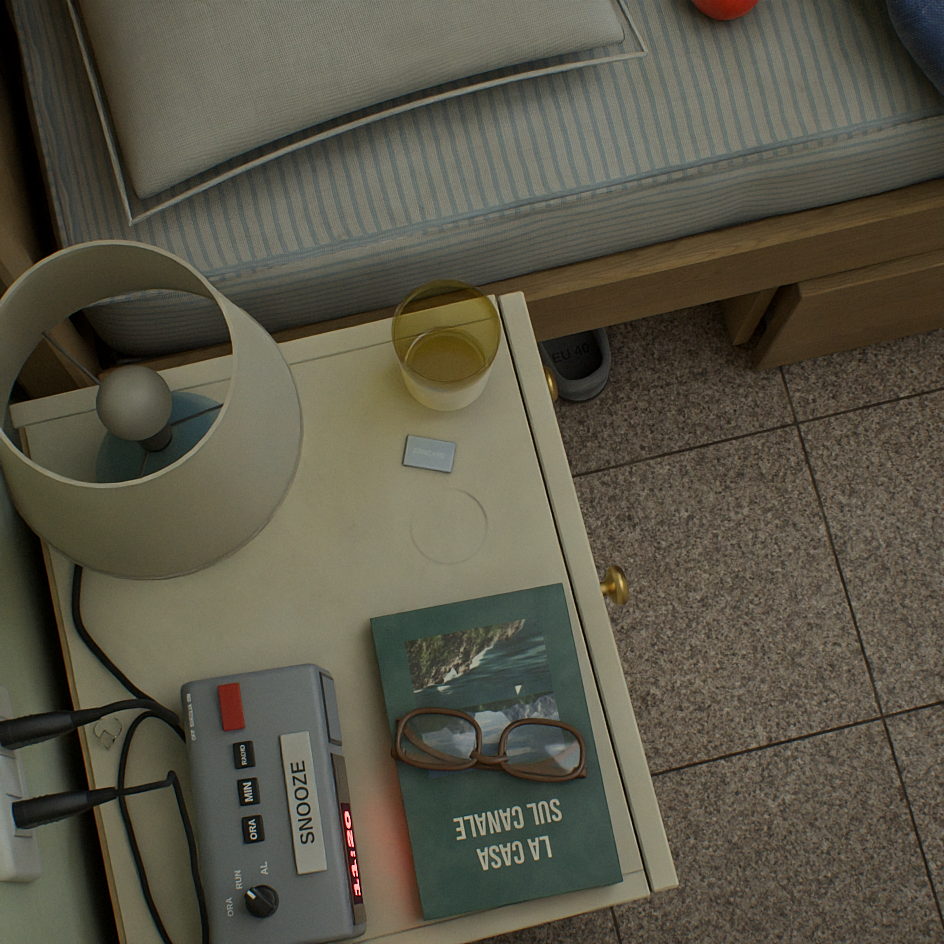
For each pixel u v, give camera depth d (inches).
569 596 49.96
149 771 48.70
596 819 47.69
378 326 51.57
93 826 51.84
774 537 72.53
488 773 47.91
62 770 49.21
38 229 57.05
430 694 48.35
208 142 50.64
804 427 73.57
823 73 54.72
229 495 41.41
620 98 54.35
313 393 51.11
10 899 39.84
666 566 72.19
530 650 48.66
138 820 48.41
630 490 72.85
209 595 49.78
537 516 50.45
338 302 56.44
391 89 51.58
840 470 73.20
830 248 60.68
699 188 55.05
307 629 49.63
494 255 55.80
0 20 59.75
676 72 54.47
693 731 70.76
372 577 49.98
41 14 54.93
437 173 53.73
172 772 44.39
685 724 70.82
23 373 52.22
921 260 64.32
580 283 58.18
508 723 48.21
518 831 47.59
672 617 71.74
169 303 53.71
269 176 53.58
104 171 53.82
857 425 73.63
